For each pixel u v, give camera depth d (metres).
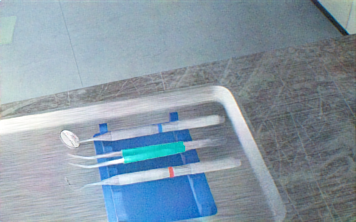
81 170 0.516
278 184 0.442
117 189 0.480
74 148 0.518
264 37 1.963
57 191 0.504
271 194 0.447
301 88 0.538
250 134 0.487
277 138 0.498
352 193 0.439
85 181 0.506
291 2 2.086
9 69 2.118
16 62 2.142
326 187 0.449
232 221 0.443
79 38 2.177
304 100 0.525
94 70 2.013
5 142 0.564
